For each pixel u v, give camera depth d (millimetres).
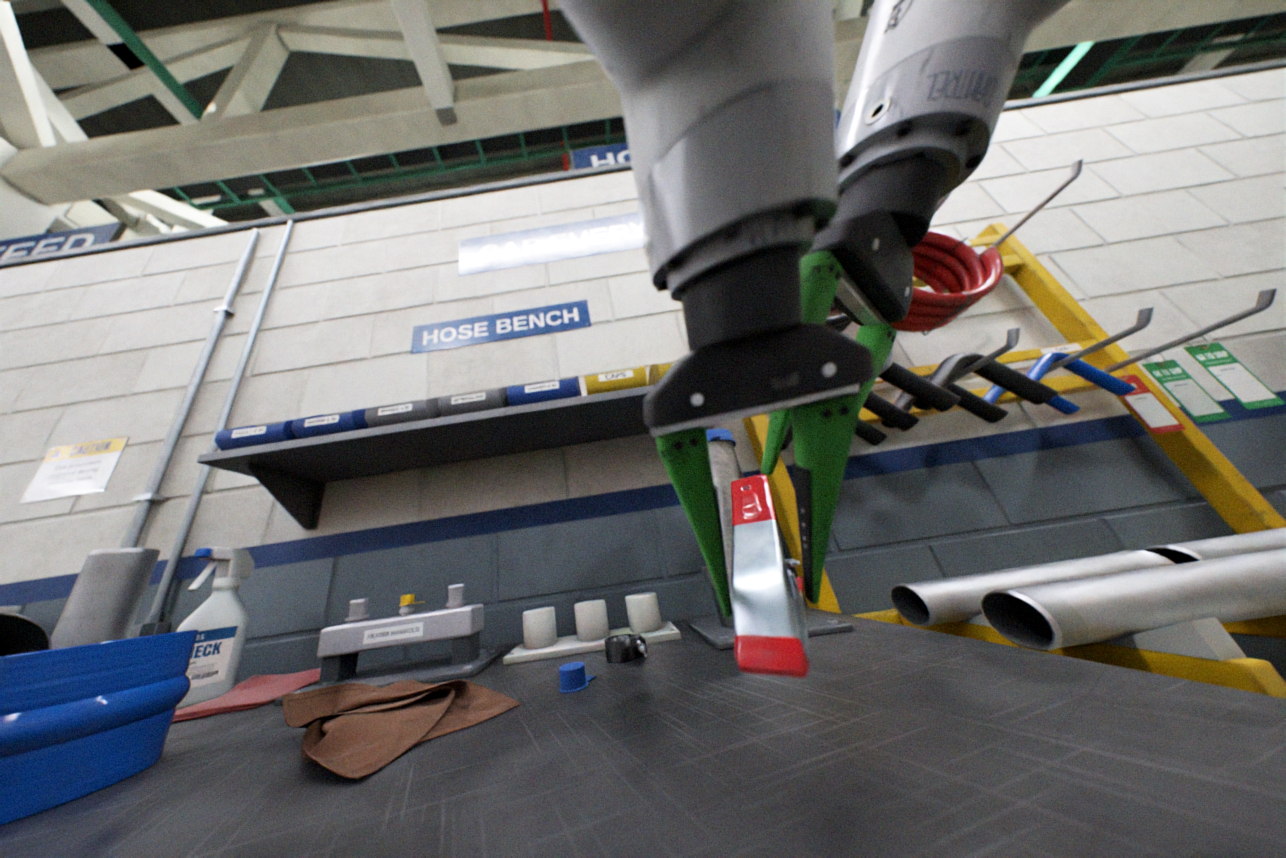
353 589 712
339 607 700
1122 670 207
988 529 681
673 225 119
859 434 684
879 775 149
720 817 138
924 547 676
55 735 244
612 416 691
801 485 167
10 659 249
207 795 222
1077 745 149
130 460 874
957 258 759
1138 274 897
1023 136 1152
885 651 300
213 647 534
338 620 690
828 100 101
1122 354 743
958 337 857
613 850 130
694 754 186
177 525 795
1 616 293
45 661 254
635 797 158
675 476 161
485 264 1074
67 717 249
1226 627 378
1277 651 574
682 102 103
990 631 438
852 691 233
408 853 144
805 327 133
